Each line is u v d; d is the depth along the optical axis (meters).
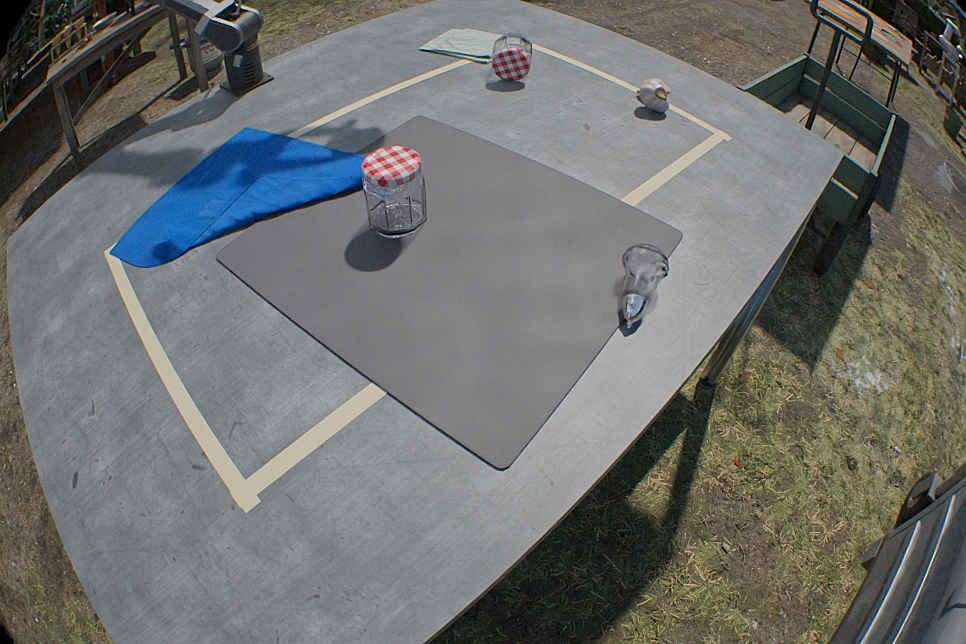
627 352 0.508
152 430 0.434
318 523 0.399
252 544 0.382
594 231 0.602
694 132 0.760
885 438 1.299
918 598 0.409
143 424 0.437
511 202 0.626
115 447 0.418
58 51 1.582
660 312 0.539
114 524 0.371
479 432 0.452
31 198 1.963
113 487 0.393
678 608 1.050
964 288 1.758
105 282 0.545
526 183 0.649
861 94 1.703
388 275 0.552
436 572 0.382
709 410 1.364
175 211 0.619
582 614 1.050
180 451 0.425
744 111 0.830
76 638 0.811
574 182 0.654
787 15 4.142
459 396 0.472
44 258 0.575
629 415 0.468
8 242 0.606
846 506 1.177
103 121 2.379
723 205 0.652
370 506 0.411
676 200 0.650
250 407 0.458
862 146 1.761
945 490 0.924
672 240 0.600
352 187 0.626
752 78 2.708
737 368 1.446
